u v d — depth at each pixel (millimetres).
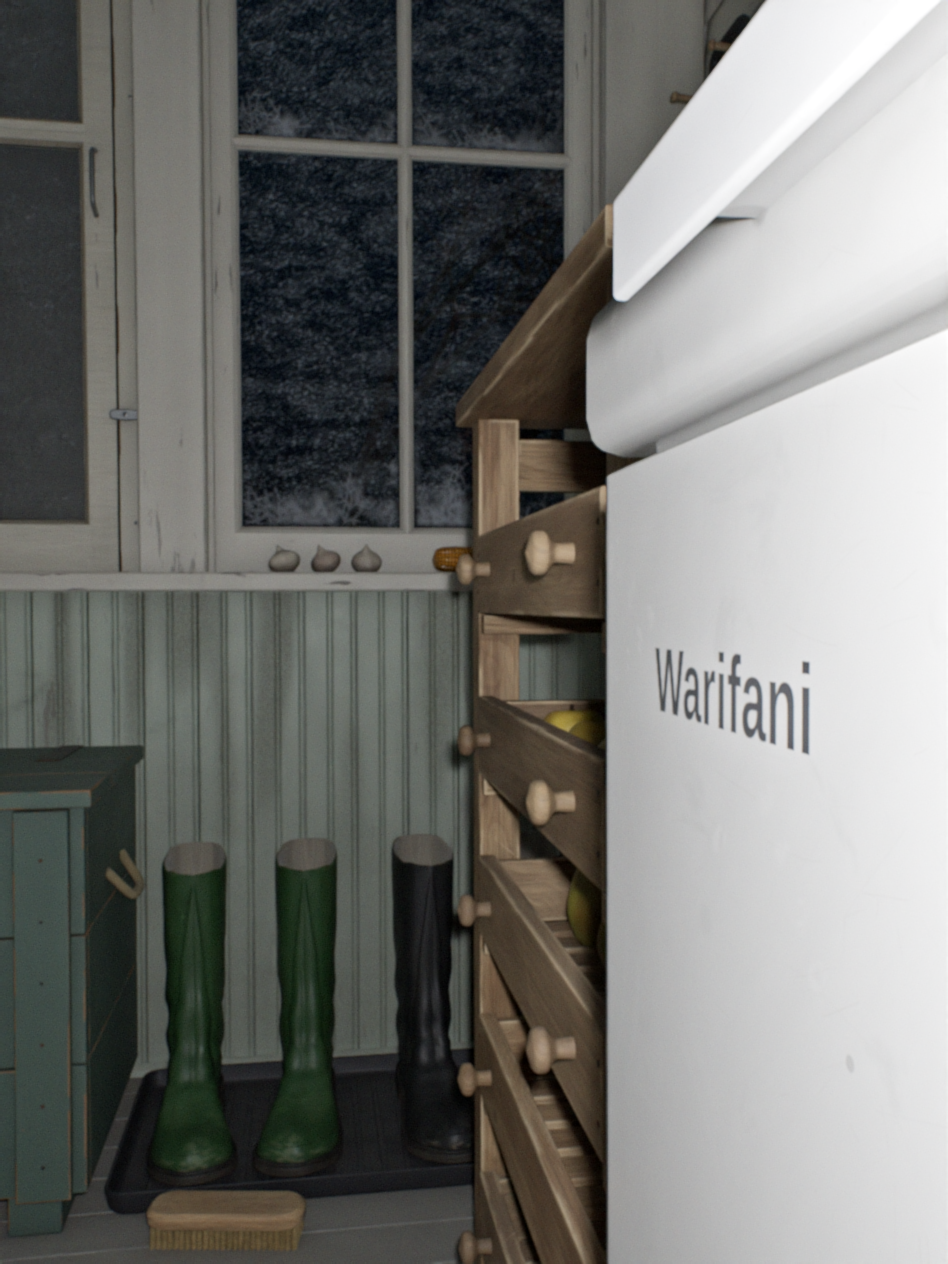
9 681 1686
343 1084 1677
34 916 1256
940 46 179
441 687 1786
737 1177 283
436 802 1790
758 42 171
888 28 135
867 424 215
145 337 1698
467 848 1799
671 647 330
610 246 559
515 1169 895
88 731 1708
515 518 1077
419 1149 1442
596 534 630
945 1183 191
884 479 208
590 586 645
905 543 201
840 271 219
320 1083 1507
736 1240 284
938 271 194
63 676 1698
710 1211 302
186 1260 1239
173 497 1711
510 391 935
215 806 1737
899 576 203
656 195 221
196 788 1733
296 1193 1299
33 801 1245
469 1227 1300
